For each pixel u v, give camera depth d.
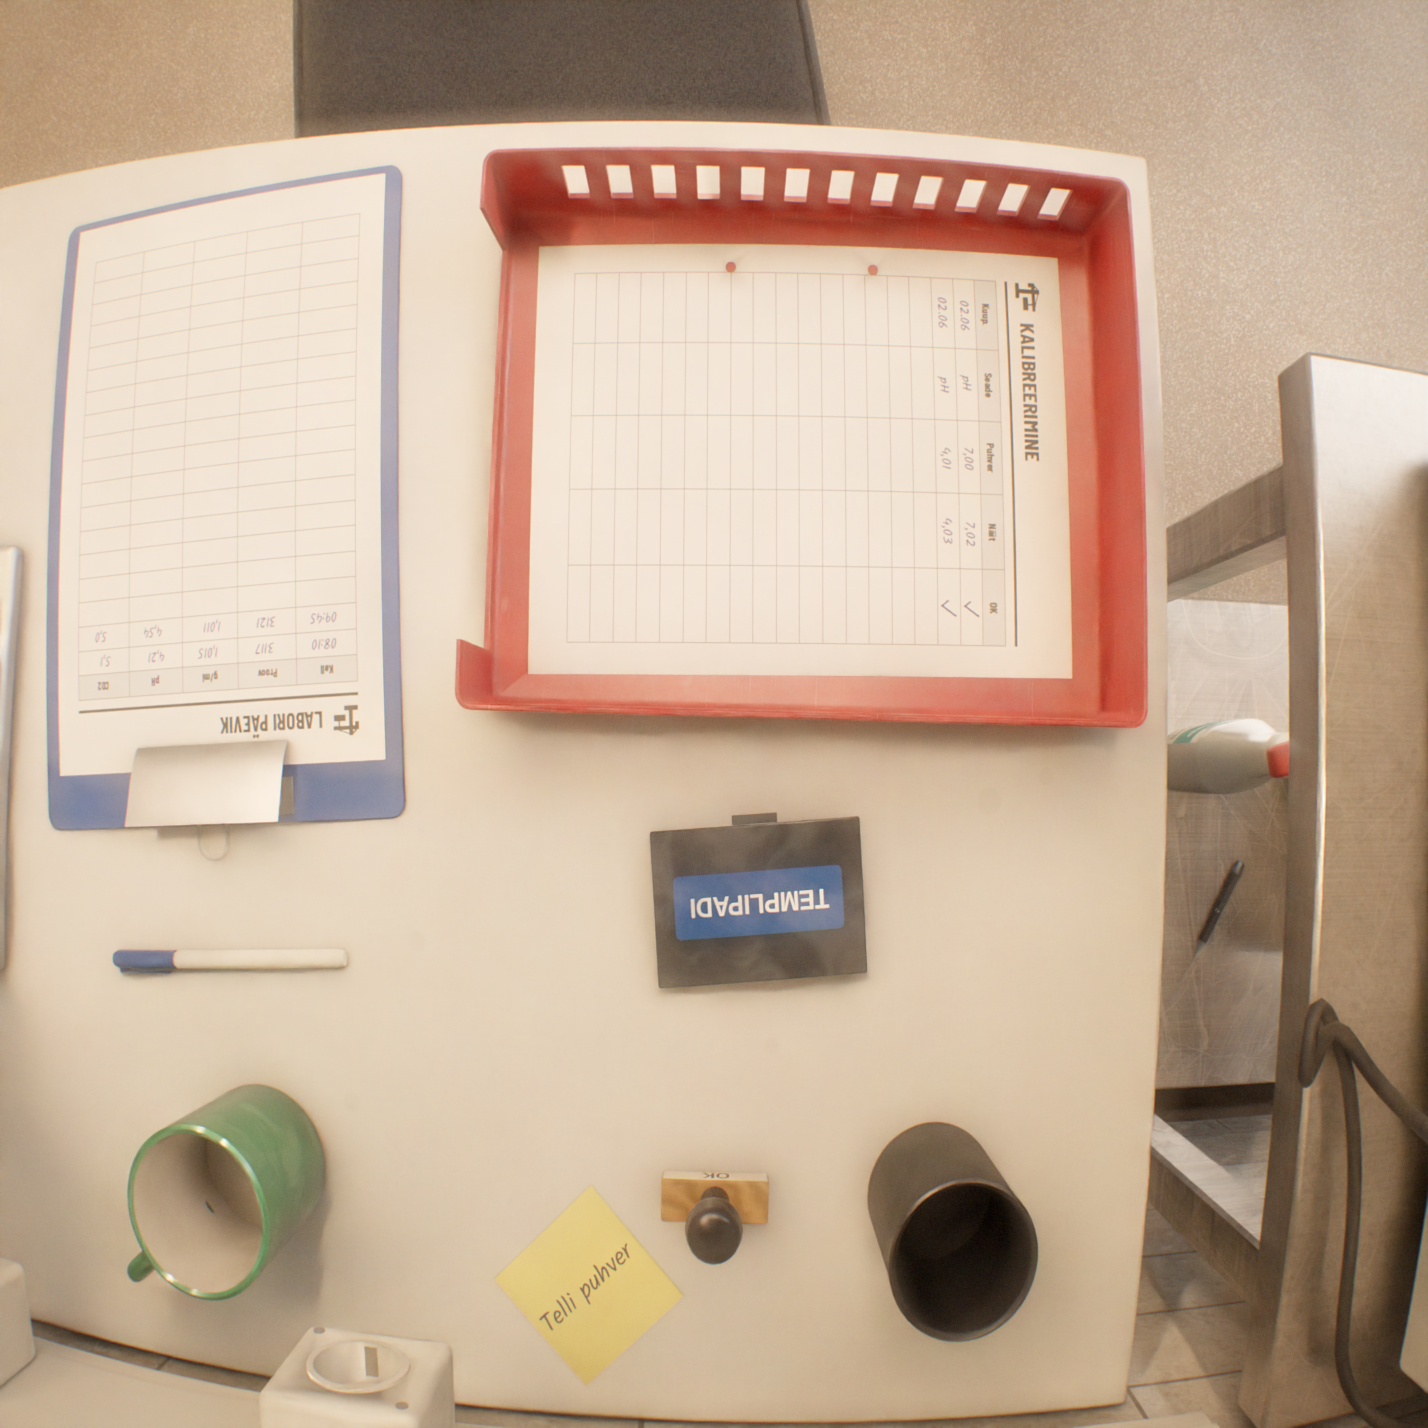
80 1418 0.433
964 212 0.608
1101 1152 0.609
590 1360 0.607
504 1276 0.608
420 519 0.622
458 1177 0.611
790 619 0.615
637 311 0.620
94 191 0.630
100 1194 0.611
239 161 0.630
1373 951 0.542
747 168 0.627
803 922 0.600
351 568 0.618
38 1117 0.613
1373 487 0.549
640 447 0.618
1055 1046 0.611
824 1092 0.611
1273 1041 1.154
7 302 0.628
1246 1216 0.678
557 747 0.618
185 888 0.616
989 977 0.613
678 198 0.609
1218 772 1.021
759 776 0.617
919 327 0.619
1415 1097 0.539
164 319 0.623
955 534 0.615
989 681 0.613
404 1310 0.609
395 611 0.617
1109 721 0.552
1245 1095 1.269
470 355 0.625
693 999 0.613
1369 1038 0.541
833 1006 0.613
